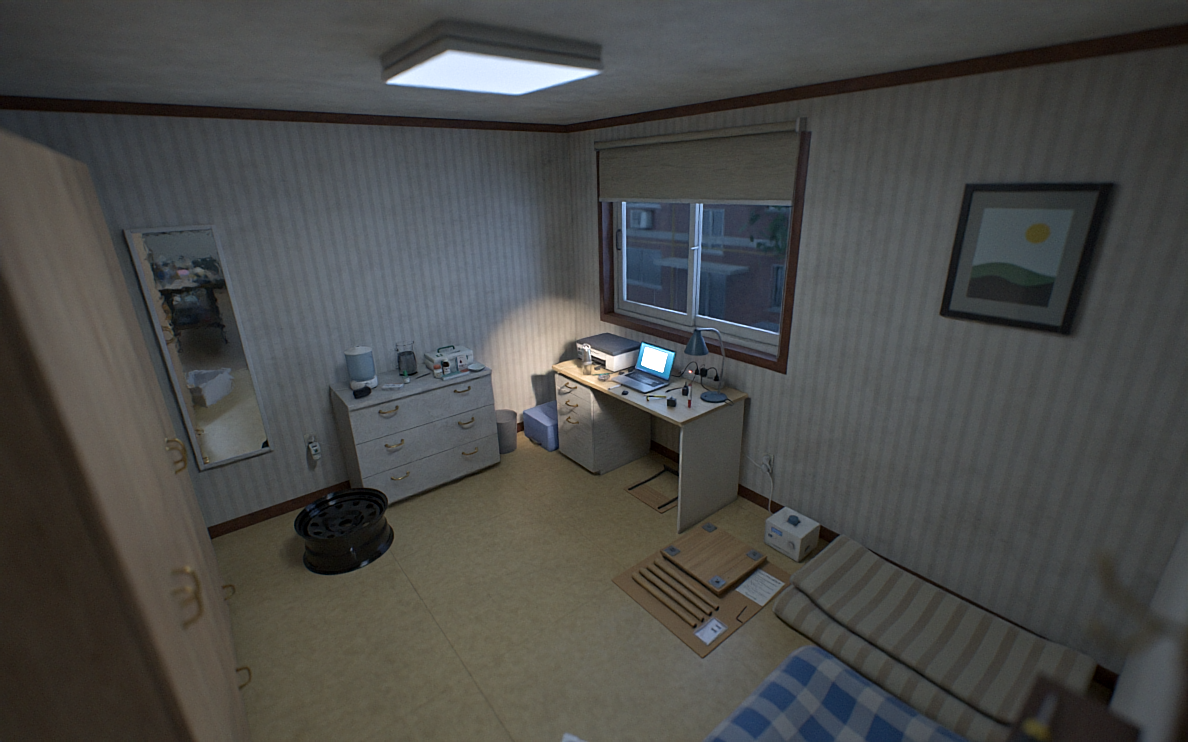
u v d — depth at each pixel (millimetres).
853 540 2643
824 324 2608
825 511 2851
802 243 2601
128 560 902
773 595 2511
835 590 2360
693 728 1919
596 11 1258
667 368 3191
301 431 3194
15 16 1191
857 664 2091
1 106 2145
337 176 2978
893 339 2365
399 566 2773
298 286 2991
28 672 824
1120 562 1917
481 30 1344
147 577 1005
